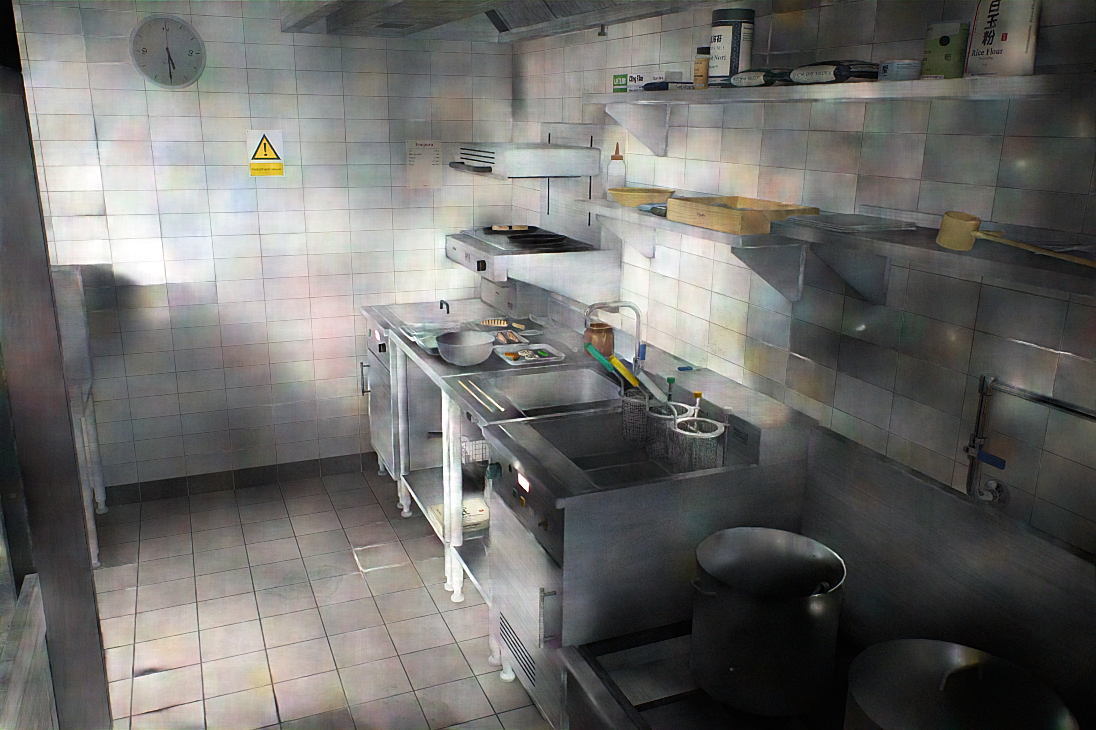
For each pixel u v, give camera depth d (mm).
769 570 2224
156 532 3767
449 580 3335
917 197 2005
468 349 3136
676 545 2297
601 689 2060
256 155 3858
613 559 2229
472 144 3377
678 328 3017
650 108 2926
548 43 3790
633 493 2201
